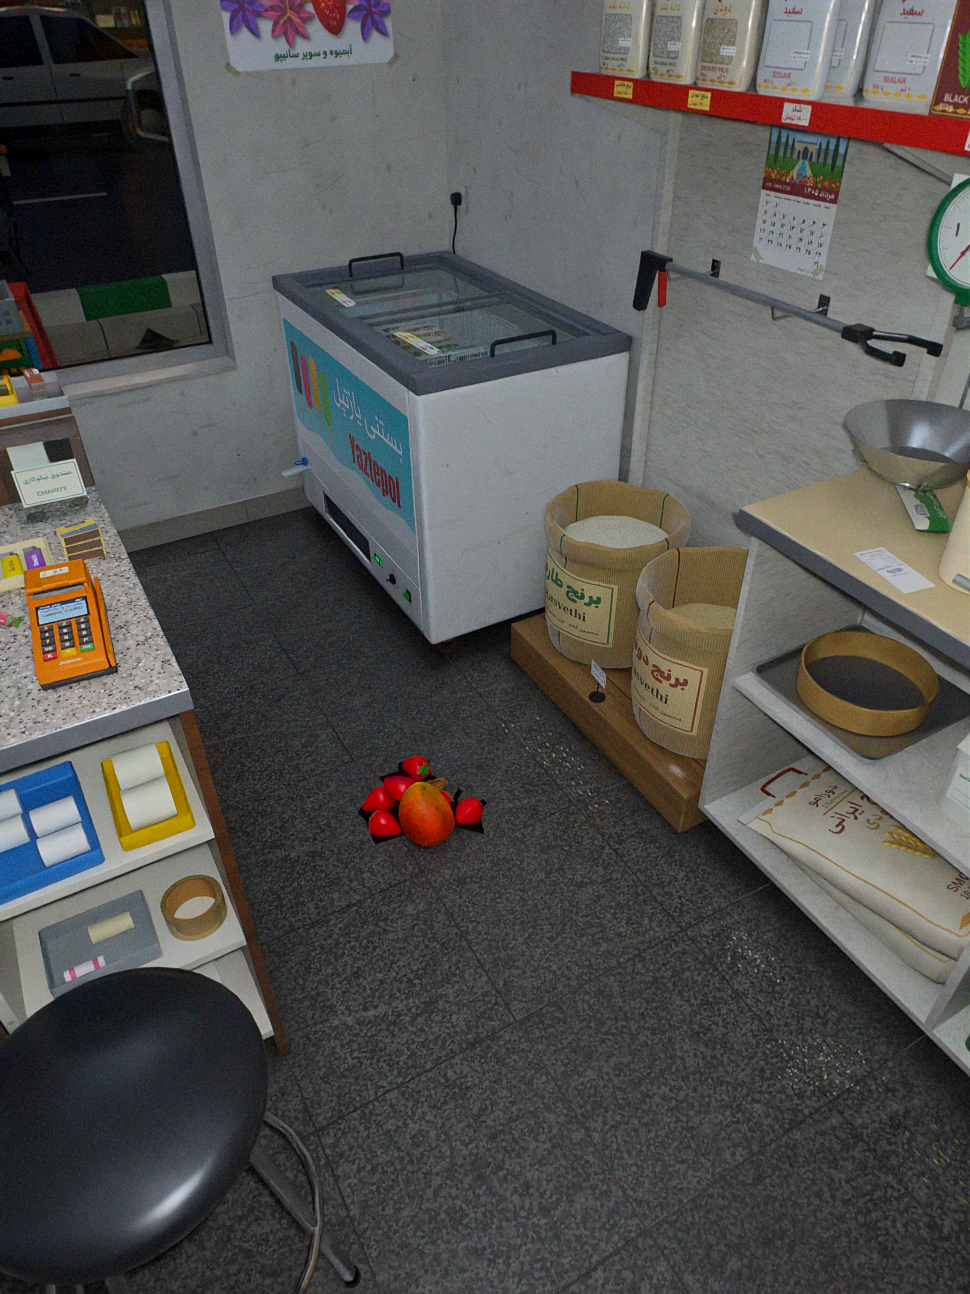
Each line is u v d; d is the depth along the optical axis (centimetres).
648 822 205.7
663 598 209.9
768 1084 157.0
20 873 117.9
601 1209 141.2
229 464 306.2
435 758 222.9
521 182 254.8
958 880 153.8
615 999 170.2
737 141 180.7
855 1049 162.0
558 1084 157.2
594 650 225.7
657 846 200.0
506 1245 137.3
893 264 158.8
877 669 176.5
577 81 176.4
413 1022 166.7
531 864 196.1
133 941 139.4
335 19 251.1
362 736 229.5
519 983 173.0
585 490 231.2
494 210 271.9
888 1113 152.9
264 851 199.5
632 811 208.4
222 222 264.6
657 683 195.1
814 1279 133.5
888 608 129.4
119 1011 102.3
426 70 270.4
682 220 201.1
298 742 227.9
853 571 134.2
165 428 288.7
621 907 186.9
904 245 155.8
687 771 202.1
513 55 239.8
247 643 261.9
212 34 238.8
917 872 156.6
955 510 149.3
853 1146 148.6
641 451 238.4
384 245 292.6
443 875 193.9
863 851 162.5
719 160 186.3
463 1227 139.3
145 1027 100.7
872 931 166.7
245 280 276.6
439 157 286.3
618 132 213.2
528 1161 147.0
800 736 163.2
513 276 274.0
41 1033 100.3
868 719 159.5
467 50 258.2
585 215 233.9
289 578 290.3
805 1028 165.3
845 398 176.9
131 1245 84.6
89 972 131.5
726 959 177.0
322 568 295.1
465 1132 150.8
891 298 161.2
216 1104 93.9
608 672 230.9
